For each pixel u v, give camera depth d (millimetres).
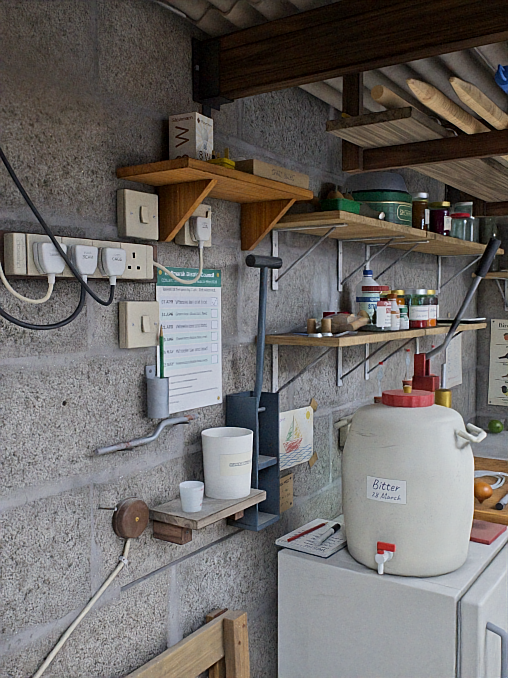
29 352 1063
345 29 1197
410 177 2385
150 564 1315
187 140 1273
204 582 1463
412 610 1405
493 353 3097
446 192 2700
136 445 1237
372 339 1601
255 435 1460
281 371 1699
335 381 1951
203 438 1380
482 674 1340
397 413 1466
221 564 1513
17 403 1049
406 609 1412
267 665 1689
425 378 1762
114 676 1245
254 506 1472
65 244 1059
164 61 1304
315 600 1539
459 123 1082
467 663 1344
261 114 1589
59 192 1104
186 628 1416
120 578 1248
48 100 1080
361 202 1682
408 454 1414
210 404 1453
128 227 1202
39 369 1081
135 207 1215
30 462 1073
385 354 2249
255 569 1630
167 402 1276
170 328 1337
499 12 1048
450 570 1451
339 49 1206
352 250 2019
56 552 1121
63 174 1109
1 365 1023
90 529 1182
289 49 1264
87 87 1145
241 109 1519
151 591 1321
